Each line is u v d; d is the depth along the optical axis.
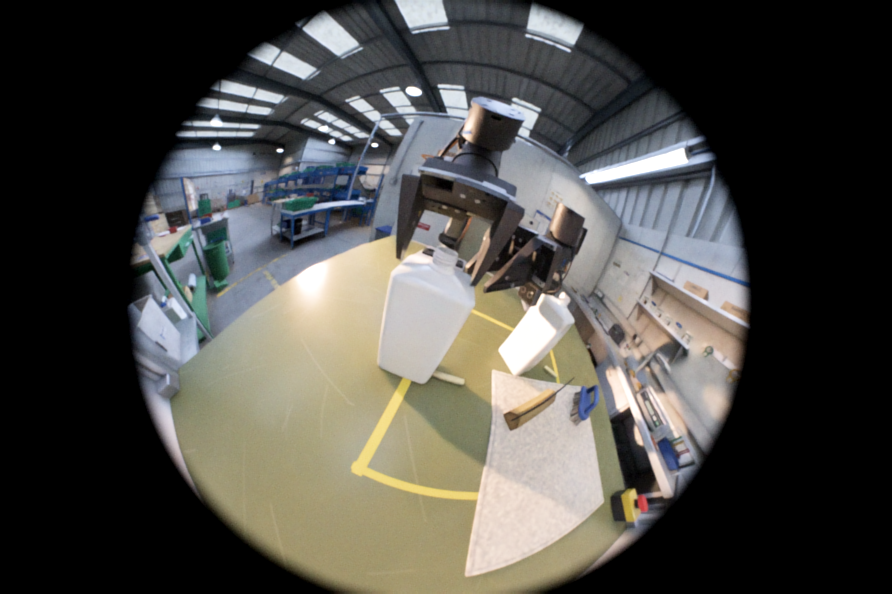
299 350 0.200
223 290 0.528
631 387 0.305
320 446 0.098
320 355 0.218
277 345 0.176
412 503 0.070
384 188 1.816
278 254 1.537
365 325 0.316
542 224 1.530
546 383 0.326
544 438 0.186
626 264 0.913
